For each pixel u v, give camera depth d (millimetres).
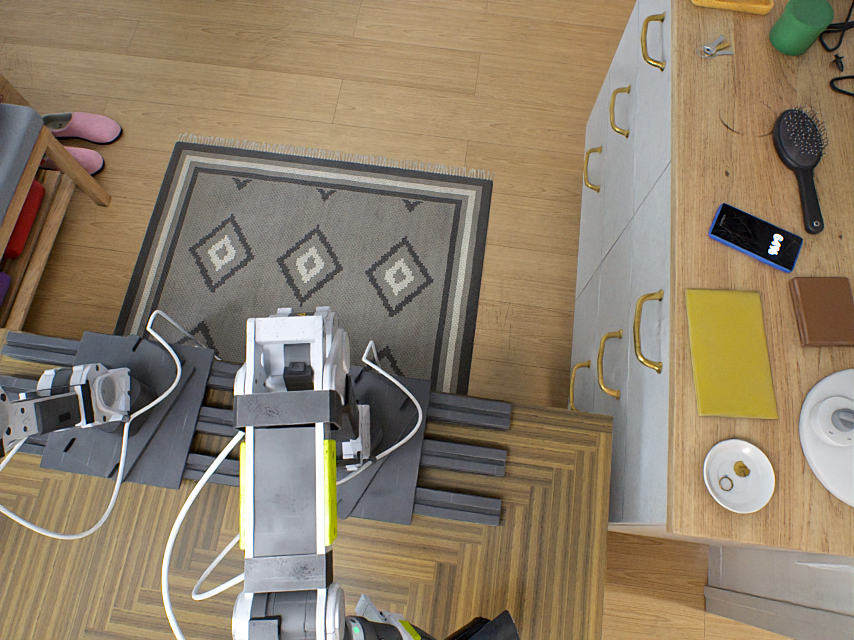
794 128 978
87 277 1836
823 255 928
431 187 1945
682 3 1088
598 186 1563
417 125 2028
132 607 882
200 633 873
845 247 933
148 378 936
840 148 992
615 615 1553
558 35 2162
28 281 1674
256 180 1946
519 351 1779
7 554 902
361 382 939
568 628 882
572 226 1914
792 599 1214
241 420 471
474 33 2159
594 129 1736
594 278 1487
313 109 2043
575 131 2029
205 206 1913
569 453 964
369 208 1918
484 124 2033
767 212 951
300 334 493
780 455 828
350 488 888
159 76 2081
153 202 1922
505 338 1791
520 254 1880
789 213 951
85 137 1965
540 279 1853
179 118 2026
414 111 2046
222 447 959
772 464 824
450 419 940
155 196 1929
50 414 661
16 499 928
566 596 896
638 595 1569
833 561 1108
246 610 446
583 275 1622
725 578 1497
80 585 891
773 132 991
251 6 2187
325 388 478
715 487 804
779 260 914
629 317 1150
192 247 1866
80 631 870
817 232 928
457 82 2088
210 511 928
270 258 1858
